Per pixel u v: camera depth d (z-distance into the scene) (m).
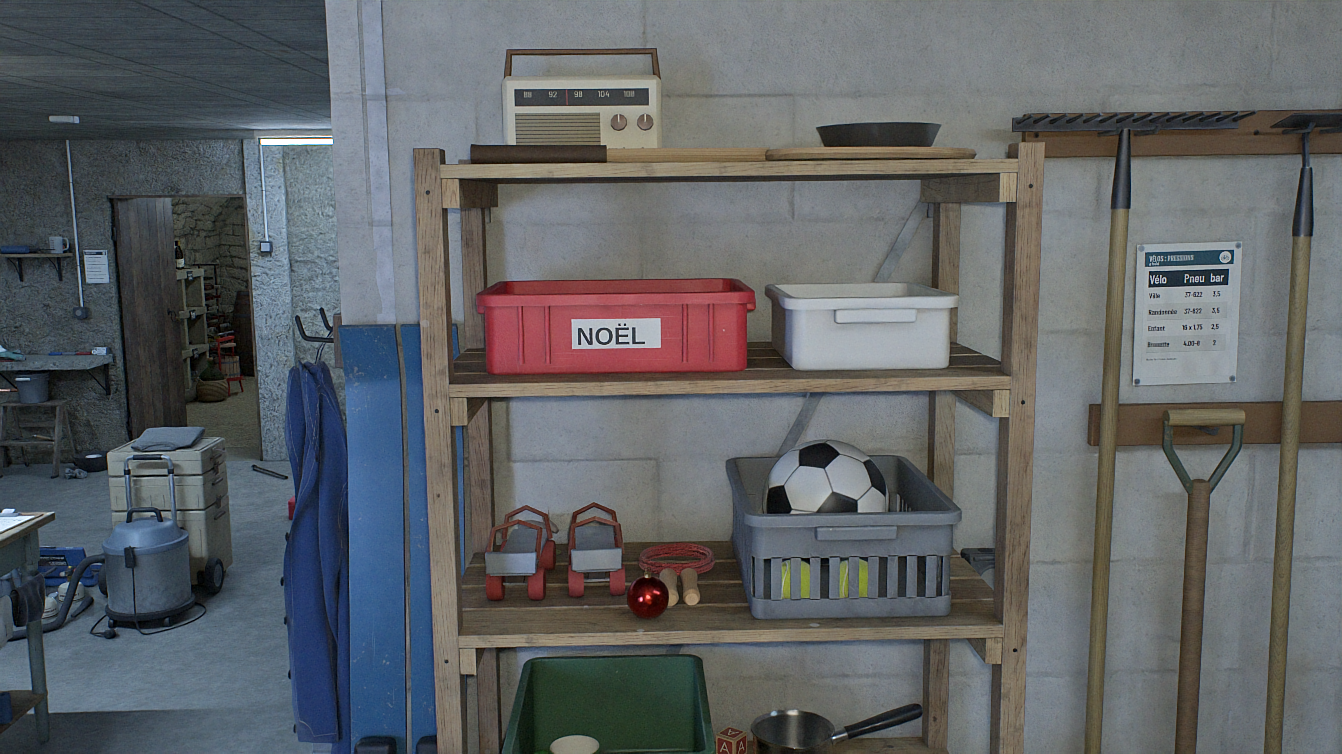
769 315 1.976
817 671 2.075
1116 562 2.058
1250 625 2.081
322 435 2.213
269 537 6.647
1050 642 2.075
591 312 1.600
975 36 1.920
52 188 8.359
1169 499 2.042
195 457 5.615
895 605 1.631
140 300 8.748
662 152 1.607
